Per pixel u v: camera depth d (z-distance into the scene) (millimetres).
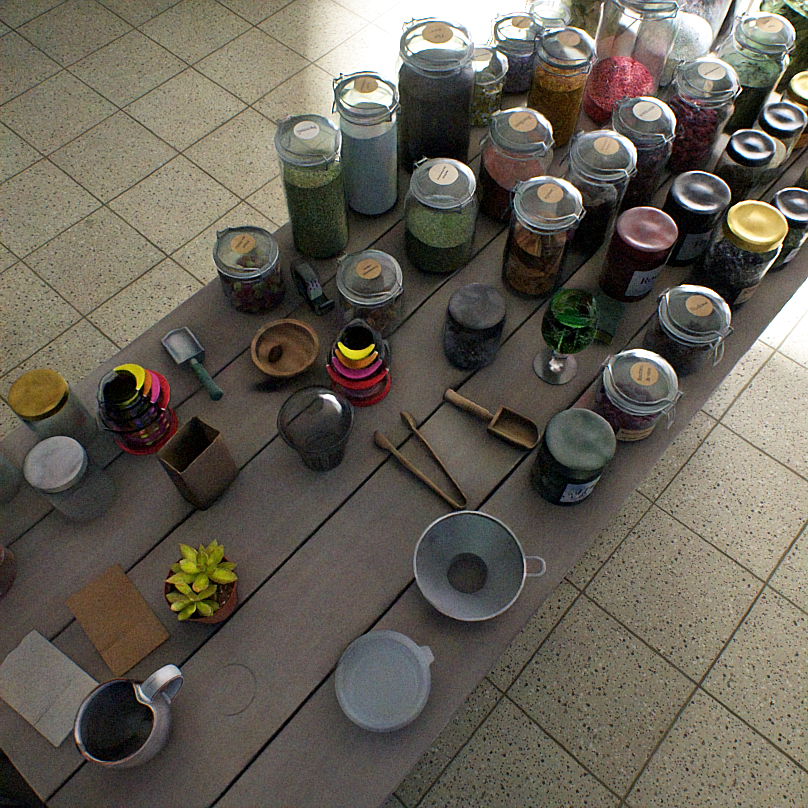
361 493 1033
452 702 903
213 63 2636
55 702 900
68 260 2207
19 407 967
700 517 1821
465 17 2762
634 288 1159
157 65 2628
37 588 970
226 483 1026
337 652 930
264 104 2536
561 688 1630
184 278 2176
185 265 2200
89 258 2211
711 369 1132
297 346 1145
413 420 1063
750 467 1886
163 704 827
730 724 1598
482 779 1545
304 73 2613
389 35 2713
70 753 877
